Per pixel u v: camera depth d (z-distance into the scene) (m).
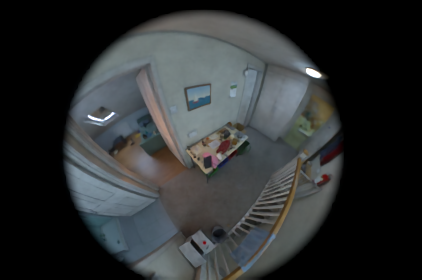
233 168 1.942
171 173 1.934
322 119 2.741
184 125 1.112
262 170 1.829
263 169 1.843
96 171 0.429
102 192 0.519
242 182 1.703
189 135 1.258
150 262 0.257
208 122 1.402
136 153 2.400
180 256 0.553
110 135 2.414
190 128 1.222
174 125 1.004
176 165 2.074
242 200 1.456
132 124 2.968
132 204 1.026
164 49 0.379
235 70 0.962
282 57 0.510
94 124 1.316
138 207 1.199
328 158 0.669
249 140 2.511
